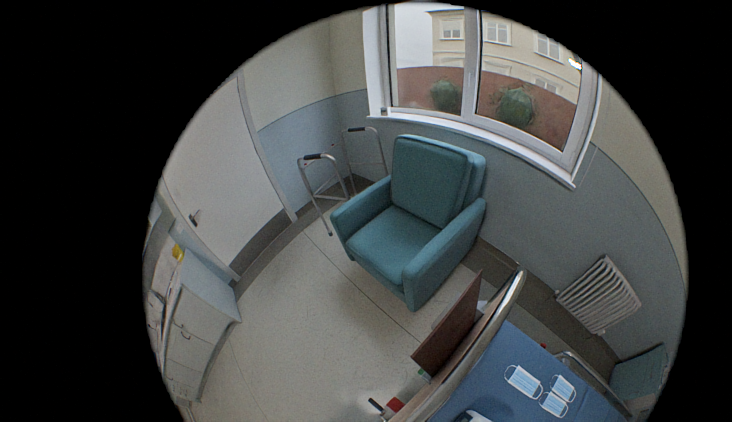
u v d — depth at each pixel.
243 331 1.148
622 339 0.723
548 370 0.480
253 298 1.321
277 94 0.577
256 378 0.951
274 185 1.288
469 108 0.794
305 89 0.752
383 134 1.255
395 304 1.313
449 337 0.418
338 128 1.418
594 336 1.039
